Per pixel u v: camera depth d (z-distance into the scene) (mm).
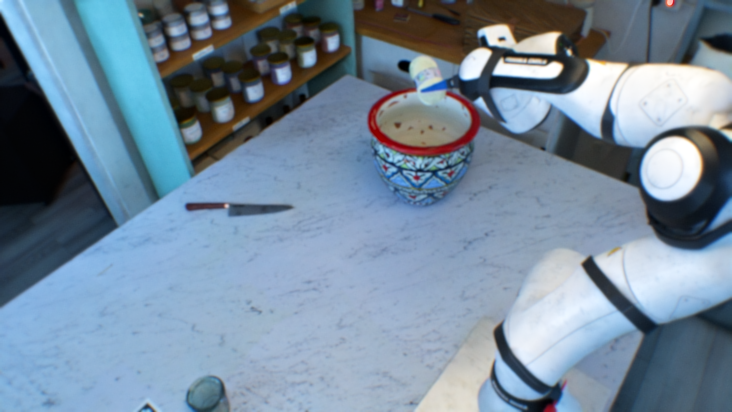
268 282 1295
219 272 1324
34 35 1380
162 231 1437
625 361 1100
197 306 1250
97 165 1704
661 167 533
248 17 1626
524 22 1663
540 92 740
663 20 1830
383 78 2157
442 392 1060
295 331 1189
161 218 1475
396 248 1358
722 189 502
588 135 2297
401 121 1485
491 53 820
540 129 1831
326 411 1050
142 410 1065
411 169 1284
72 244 2428
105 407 1072
